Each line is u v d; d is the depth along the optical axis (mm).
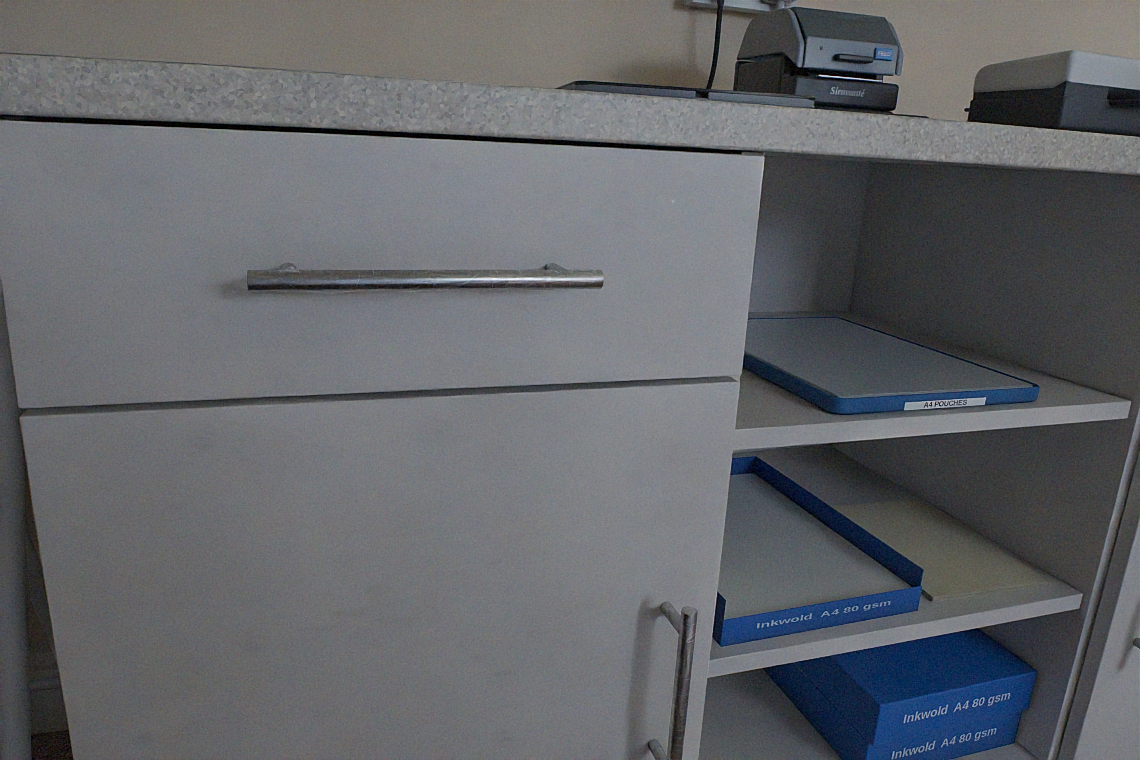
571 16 954
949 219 971
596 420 551
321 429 494
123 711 503
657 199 521
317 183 454
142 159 424
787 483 969
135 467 465
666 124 507
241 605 508
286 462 493
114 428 456
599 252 519
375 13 887
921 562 853
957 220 959
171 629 498
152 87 414
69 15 799
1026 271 868
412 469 519
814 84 768
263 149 441
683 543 603
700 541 607
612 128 497
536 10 940
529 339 520
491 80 946
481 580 558
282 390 480
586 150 498
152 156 425
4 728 612
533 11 939
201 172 434
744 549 832
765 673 1007
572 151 495
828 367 762
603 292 527
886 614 759
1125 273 760
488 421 527
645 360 551
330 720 551
